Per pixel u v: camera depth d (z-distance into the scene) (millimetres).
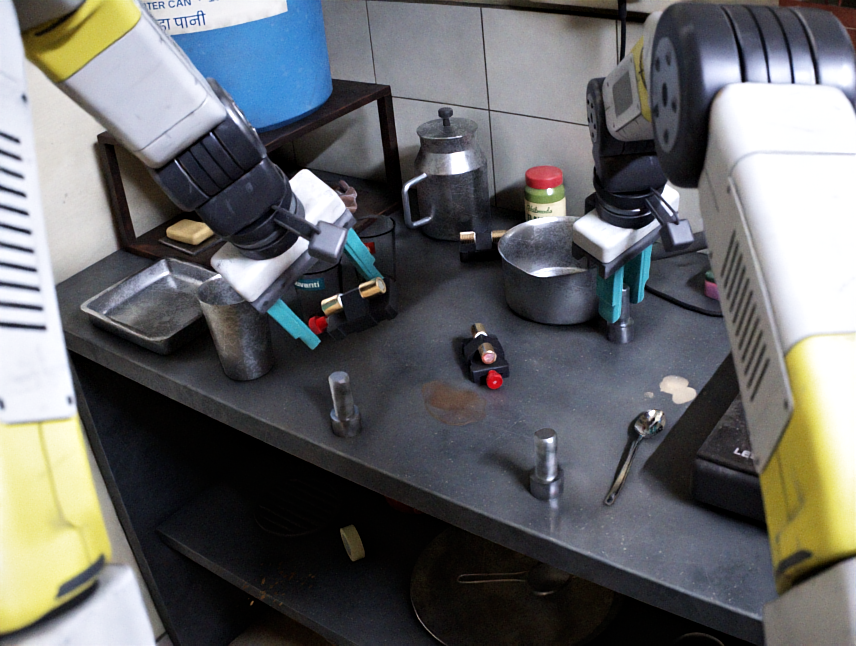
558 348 1058
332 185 1483
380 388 1024
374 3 1332
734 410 832
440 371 1041
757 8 467
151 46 499
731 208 420
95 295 1271
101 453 1428
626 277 1032
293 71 1181
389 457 923
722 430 810
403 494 904
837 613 294
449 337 1098
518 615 1325
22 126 325
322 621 1349
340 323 871
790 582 344
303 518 1522
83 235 1349
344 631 1329
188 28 1102
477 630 1308
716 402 947
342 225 786
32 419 293
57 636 265
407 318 1142
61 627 270
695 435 906
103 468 1454
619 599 1314
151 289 1263
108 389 1401
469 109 1329
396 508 1537
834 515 311
